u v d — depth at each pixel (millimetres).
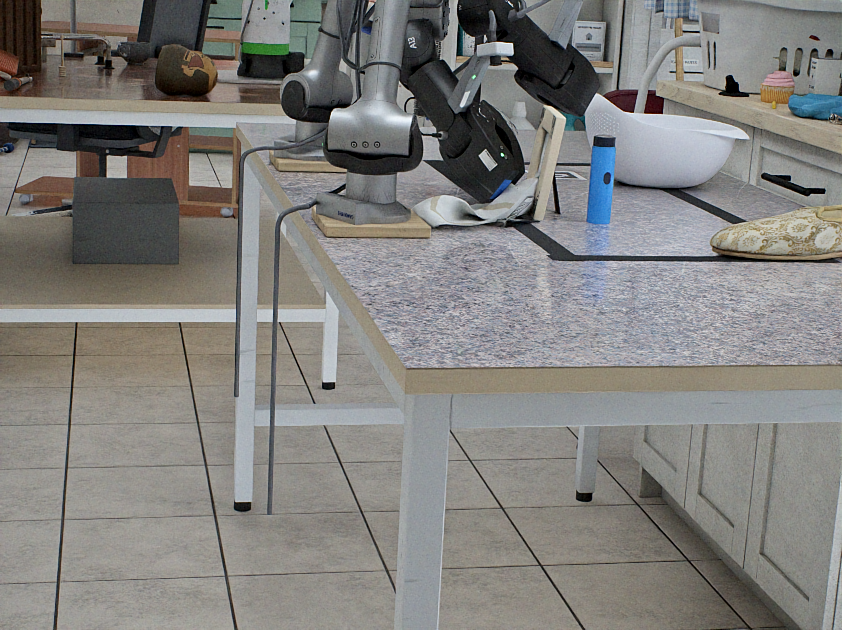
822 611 2444
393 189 1961
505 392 1381
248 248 3004
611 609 2766
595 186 2089
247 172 2967
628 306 1631
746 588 2889
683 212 2229
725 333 1537
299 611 2693
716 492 2886
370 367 4223
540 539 3073
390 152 1930
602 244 1960
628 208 2238
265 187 2563
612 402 1416
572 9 2274
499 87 4752
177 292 3985
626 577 2910
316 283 5190
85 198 4270
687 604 2805
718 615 2765
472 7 2202
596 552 3022
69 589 2733
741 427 2773
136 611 2660
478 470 3454
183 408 3782
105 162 5520
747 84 2915
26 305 3784
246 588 2774
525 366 1381
